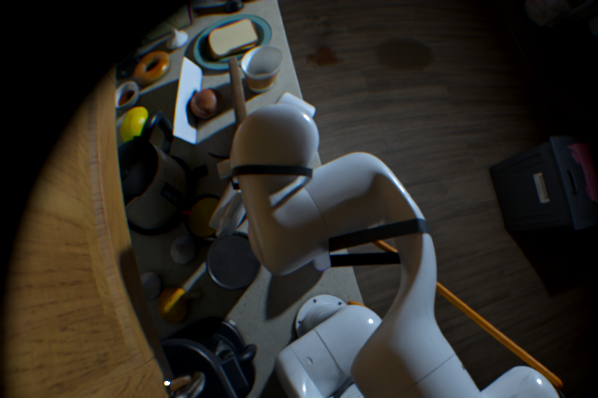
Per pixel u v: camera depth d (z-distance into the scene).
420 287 0.293
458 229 1.865
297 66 1.400
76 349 0.142
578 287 2.225
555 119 1.968
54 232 0.124
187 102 0.554
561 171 1.378
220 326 0.689
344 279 0.807
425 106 1.675
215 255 0.578
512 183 1.732
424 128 1.699
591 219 1.475
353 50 1.473
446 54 1.644
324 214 0.292
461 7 1.594
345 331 0.517
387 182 0.301
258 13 0.576
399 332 0.282
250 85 0.603
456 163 1.795
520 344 2.124
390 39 1.519
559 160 1.365
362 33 1.460
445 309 1.916
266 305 0.756
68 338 0.134
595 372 2.414
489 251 1.950
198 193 0.654
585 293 2.256
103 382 0.168
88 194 0.182
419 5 1.510
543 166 1.471
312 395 0.491
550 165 1.427
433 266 0.308
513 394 0.309
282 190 0.275
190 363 0.433
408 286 0.296
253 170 0.250
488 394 0.321
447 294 0.368
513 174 1.692
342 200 0.294
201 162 0.640
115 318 0.215
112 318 0.206
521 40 1.780
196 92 0.577
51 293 0.119
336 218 0.299
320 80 1.461
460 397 0.289
